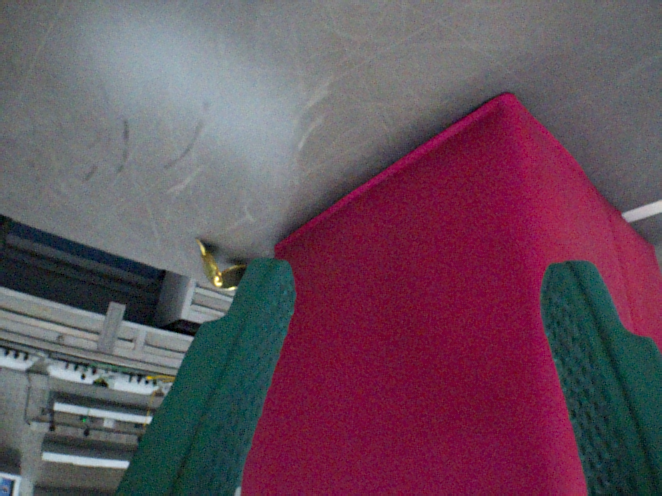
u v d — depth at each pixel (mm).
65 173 304
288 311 111
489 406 150
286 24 176
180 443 67
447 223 203
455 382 166
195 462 65
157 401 2476
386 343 212
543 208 173
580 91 191
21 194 340
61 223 392
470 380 161
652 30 151
